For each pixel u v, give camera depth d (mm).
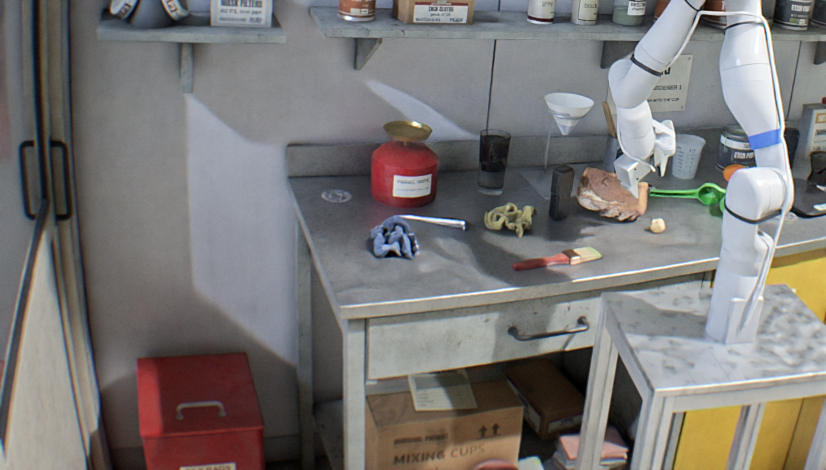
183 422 1606
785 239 1980
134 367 1845
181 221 1850
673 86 2458
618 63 1709
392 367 1523
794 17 2422
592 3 2109
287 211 1978
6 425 867
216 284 1920
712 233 1974
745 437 1750
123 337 1820
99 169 1732
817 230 2051
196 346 1919
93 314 1773
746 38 1524
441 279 1592
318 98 1964
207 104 1835
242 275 1949
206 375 1793
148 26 1576
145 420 1576
